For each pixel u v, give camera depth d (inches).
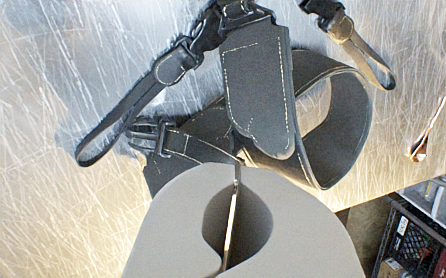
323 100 19.43
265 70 12.65
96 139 15.00
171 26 14.33
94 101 14.31
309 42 17.45
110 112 14.77
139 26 13.82
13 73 12.70
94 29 13.20
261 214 5.65
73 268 17.23
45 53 12.86
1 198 14.38
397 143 23.81
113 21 13.36
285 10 16.17
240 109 13.63
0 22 11.92
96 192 16.04
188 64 14.93
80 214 16.17
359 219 93.40
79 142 14.75
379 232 100.29
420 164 26.02
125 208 17.04
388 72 20.62
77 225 16.34
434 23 20.51
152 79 14.74
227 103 14.02
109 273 18.28
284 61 12.13
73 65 13.42
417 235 77.85
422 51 21.08
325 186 15.15
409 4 19.12
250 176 6.57
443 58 22.13
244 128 13.75
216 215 5.90
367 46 18.92
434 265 75.80
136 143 15.85
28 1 12.00
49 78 13.26
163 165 15.61
